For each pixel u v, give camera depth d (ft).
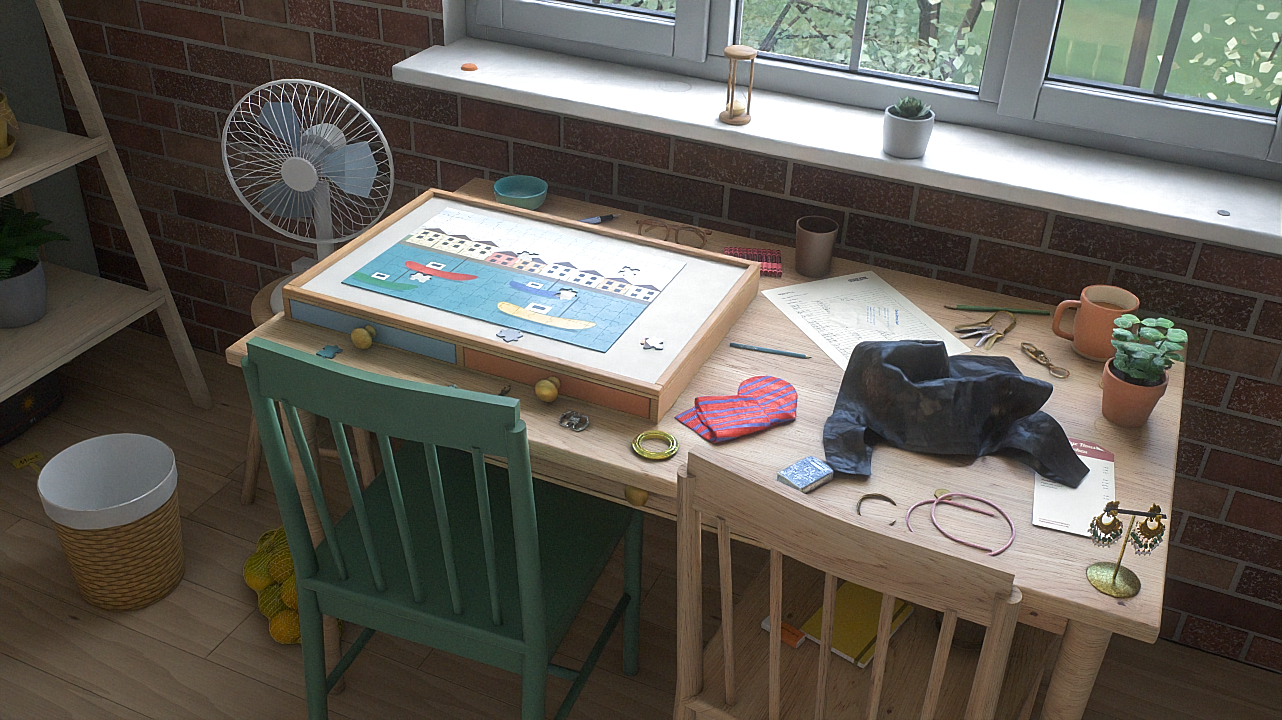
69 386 9.737
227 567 7.992
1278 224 5.928
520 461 4.753
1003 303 6.434
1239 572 7.313
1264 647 7.468
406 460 6.603
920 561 4.052
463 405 4.688
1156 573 4.628
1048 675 7.308
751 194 7.433
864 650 5.467
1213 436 6.954
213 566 7.995
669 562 8.193
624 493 5.261
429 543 6.027
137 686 7.095
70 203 9.888
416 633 5.745
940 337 6.099
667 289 6.109
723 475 4.366
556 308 5.887
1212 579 7.391
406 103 8.183
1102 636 4.659
